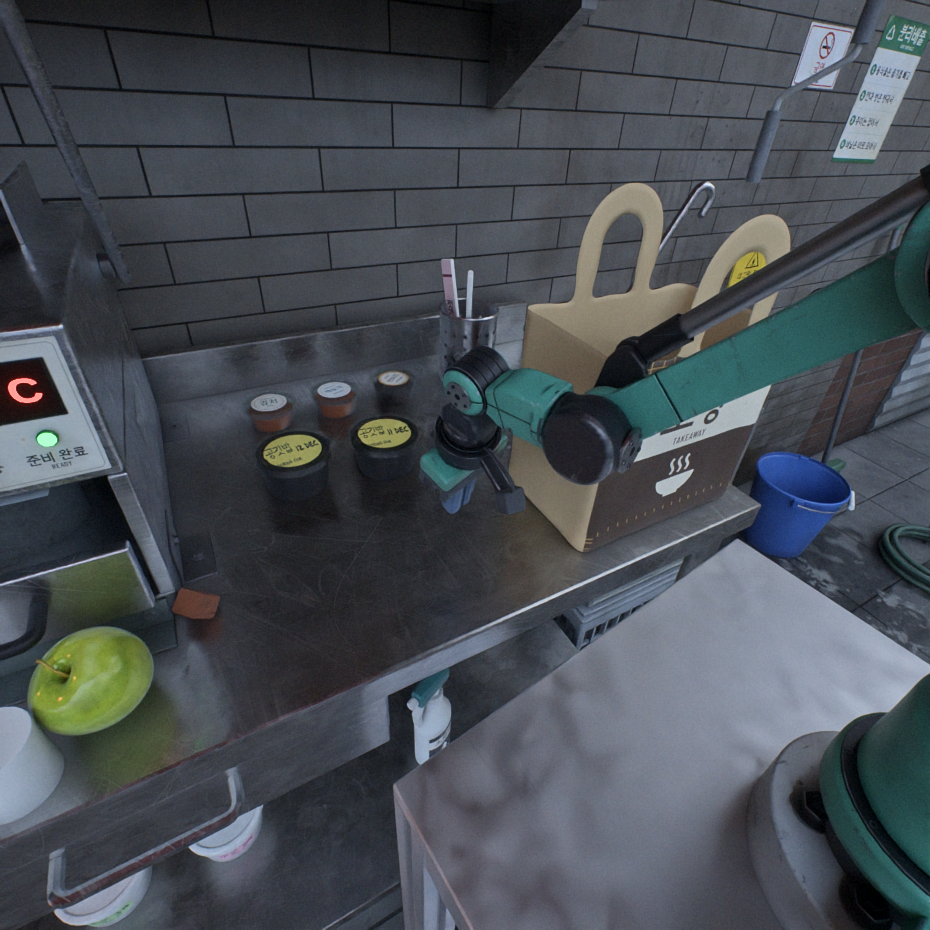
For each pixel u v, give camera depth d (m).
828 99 1.250
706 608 0.512
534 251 1.071
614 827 0.355
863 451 2.434
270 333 0.897
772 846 0.322
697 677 0.450
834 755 0.306
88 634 0.408
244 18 0.670
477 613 0.538
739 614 0.508
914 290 0.186
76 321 0.383
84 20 0.604
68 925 0.781
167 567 0.484
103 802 0.387
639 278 0.652
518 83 0.797
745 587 0.536
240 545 0.596
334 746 0.558
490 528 0.642
